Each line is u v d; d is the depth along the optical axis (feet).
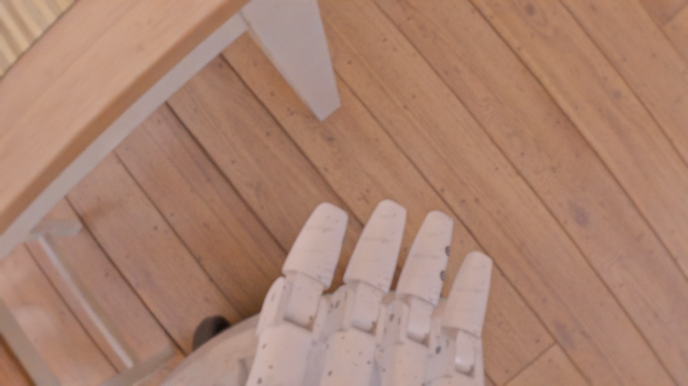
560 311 3.426
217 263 3.534
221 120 3.541
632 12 3.418
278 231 3.518
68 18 1.068
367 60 3.500
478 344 2.241
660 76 3.405
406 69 3.488
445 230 0.532
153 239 3.558
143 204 3.565
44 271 3.624
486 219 3.456
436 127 3.476
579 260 3.424
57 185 1.362
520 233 3.444
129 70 1.059
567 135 3.437
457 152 3.468
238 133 3.535
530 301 3.437
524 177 3.450
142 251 3.561
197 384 2.316
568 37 3.439
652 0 3.413
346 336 0.426
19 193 1.073
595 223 3.420
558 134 3.439
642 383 3.390
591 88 3.429
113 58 1.061
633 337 3.399
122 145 3.572
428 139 3.477
